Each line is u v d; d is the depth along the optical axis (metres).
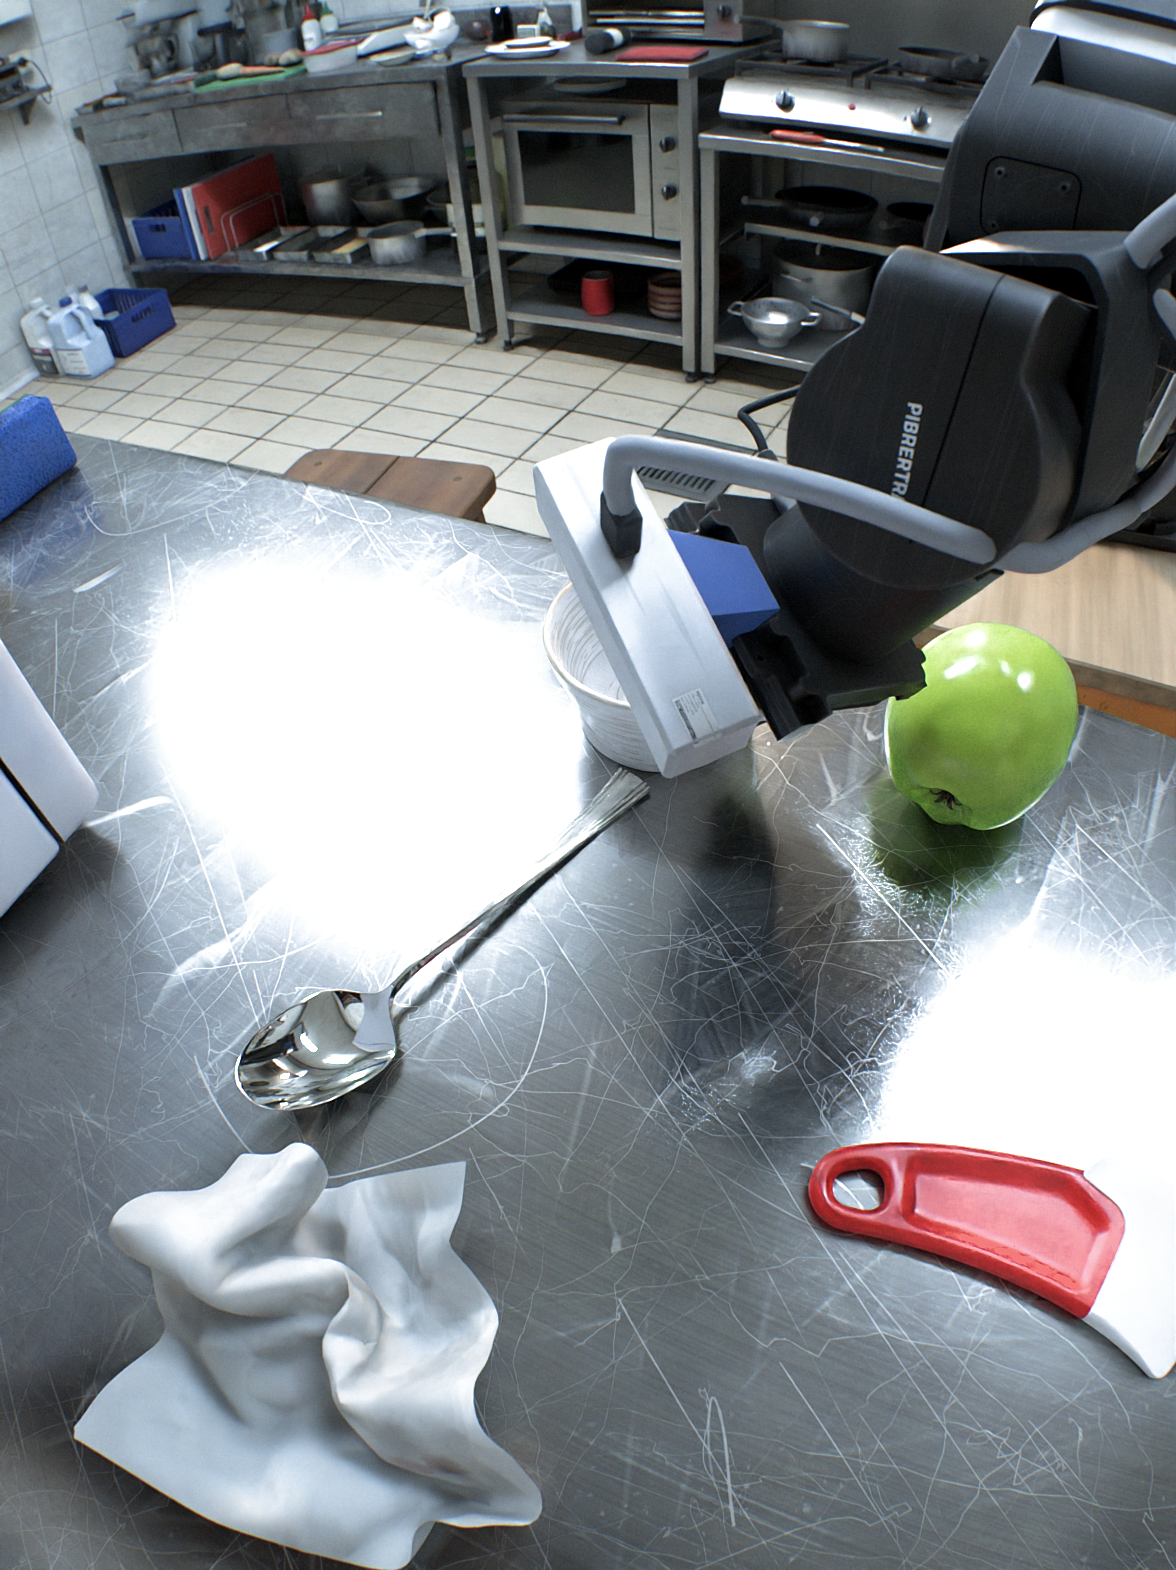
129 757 0.445
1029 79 0.188
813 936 0.365
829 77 1.809
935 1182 0.293
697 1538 0.230
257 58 2.456
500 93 2.176
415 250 2.553
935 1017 0.339
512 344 2.590
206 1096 0.330
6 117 2.285
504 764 0.429
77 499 0.617
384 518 0.561
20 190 2.481
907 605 0.266
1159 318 0.162
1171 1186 0.282
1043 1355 0.257
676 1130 0.318
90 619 0.521
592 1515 0.236
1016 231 0.187
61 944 0.375
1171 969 0.343
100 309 2.816
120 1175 0.309
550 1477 0.244
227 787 0.429
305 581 0.526
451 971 0.363
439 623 0.494
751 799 0.409
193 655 0.491
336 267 2.603
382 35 2.259
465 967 0.364
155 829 0.415
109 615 0.522
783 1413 0.254
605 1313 0.278
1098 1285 0.261
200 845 0.408
